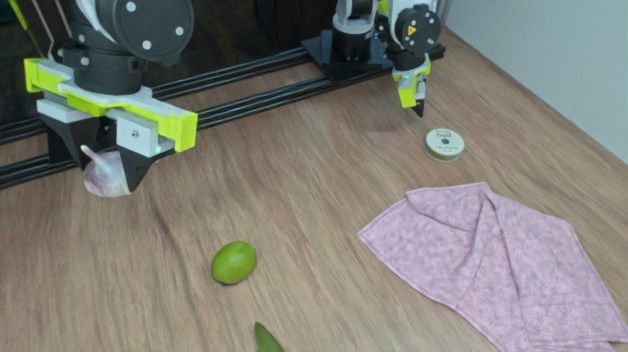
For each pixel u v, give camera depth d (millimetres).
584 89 805
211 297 591
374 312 580
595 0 730
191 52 2435
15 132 778
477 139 817
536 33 861
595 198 723
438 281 606
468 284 582
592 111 805
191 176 741
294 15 1891
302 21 1905
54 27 566
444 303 572
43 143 790
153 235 658
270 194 717
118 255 633
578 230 677
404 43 580
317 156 779
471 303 587
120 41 279
